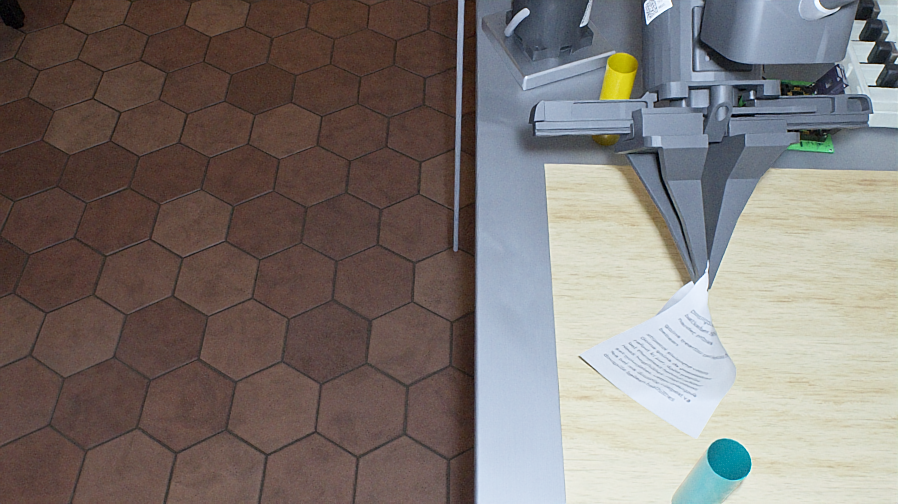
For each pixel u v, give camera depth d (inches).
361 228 64.72
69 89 74.18
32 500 51.61
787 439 17.81
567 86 24.65
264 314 59.90
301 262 62.73
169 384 56.49
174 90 74.14
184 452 53.54
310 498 51.74
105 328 59.16
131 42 78.11
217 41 78.23
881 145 23.22
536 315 19.80
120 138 70.52
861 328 19.49
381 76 75.34
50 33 78.88
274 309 60.29
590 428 17.95
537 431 18.00
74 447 53.73
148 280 61.69
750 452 17.63
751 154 14.57
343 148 69.89
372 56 77.00
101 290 61.14
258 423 54.78
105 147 69.89
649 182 16.34
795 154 23.00
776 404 18.30
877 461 17.51
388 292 61.09
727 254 20.79
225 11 80.97
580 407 18.25
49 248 63.46
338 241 63.94
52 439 54.06
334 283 61.69
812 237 21.12
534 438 17.90
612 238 21.09
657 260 20.67
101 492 51.94
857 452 17.63
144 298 60.72
